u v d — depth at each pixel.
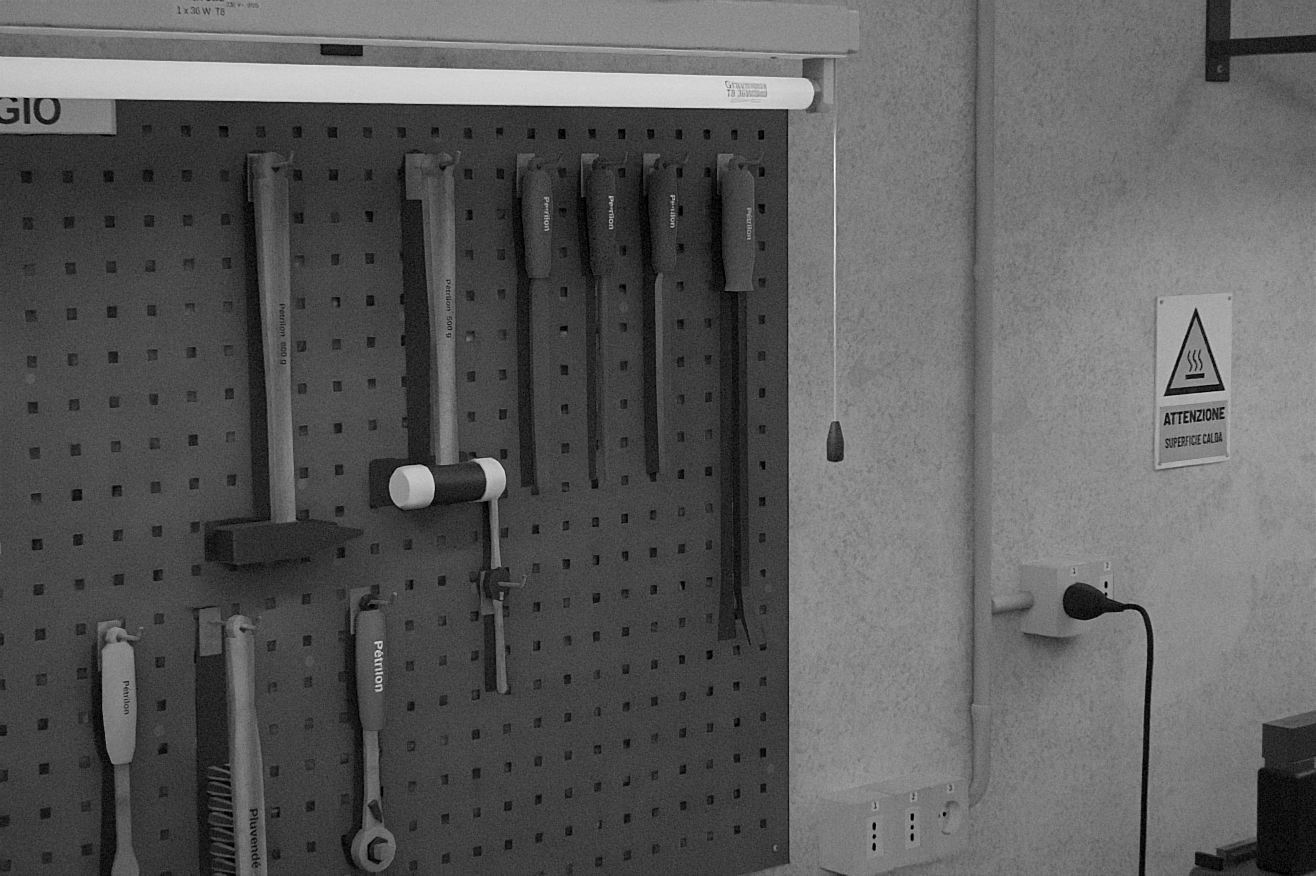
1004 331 3.006
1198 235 3.234
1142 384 3.181
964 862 3.023
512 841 2.555
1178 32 3.181
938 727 2.977
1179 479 3.242
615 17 2.029
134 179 2.229
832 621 2.851
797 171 2.770
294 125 2.332
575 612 2.587
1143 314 3.173
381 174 2.398
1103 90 3.094
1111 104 3.106
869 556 2.883
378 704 2.401
